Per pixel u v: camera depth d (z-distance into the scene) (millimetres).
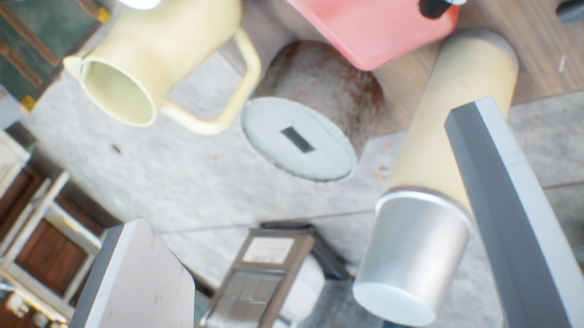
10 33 1815
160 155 2853
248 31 743
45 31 1910
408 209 470
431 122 522
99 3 2088
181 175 2926
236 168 2631
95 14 2050
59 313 3396
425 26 529
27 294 3326
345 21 567
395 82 705
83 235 3736
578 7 491
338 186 2395
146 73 542
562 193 1844
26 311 3800
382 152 2097
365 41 577
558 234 61
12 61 1807
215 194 2930
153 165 2977
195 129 588
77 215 4144
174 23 566
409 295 434
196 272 4051
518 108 1649
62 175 3589
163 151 2805
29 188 3887
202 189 2949
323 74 673
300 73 673
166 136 2675
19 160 3300
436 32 528
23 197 3846
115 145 2991
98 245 3754
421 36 540
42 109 3055
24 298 3463
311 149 726
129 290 94
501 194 71
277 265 2655
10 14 1812
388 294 445
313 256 2852
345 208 2509
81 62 547
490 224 68
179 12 570
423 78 680
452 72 553
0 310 3664
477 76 543
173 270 111
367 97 695
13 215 3774
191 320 110
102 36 2253
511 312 57
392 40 561
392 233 463
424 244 451
